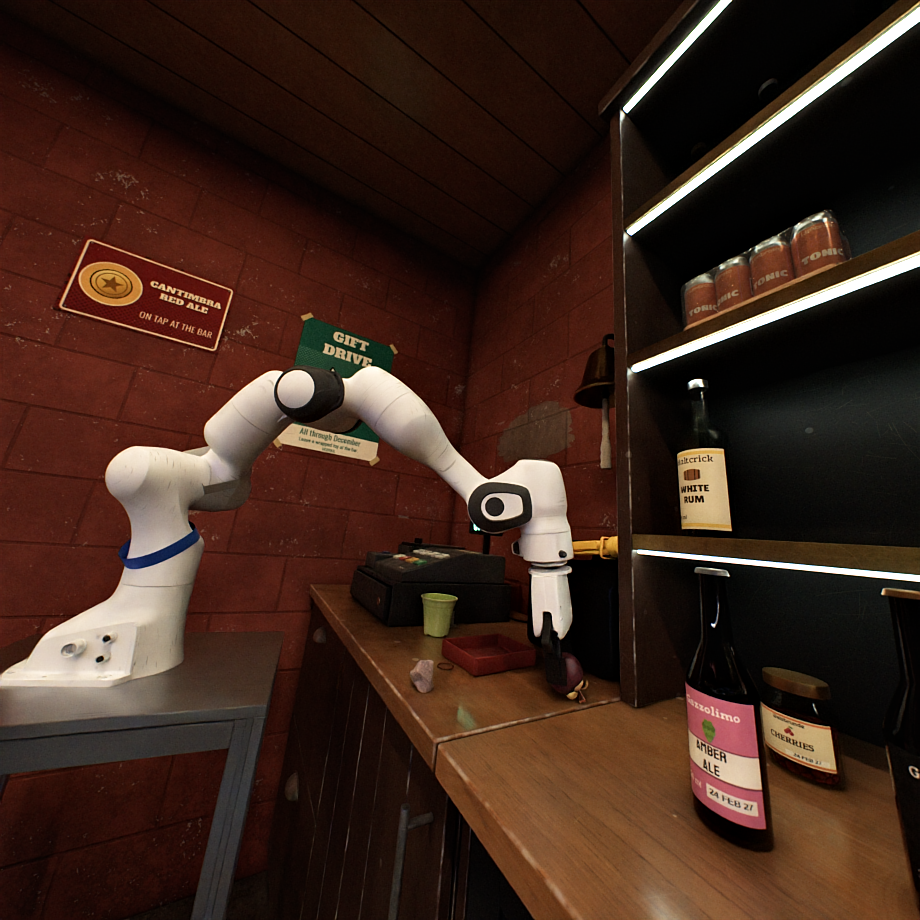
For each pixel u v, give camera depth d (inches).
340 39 45.59
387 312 68.75
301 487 55.34
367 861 21.23
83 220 46.93
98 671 21.69
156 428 47.22
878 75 19.79
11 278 42.46
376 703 25.02
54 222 45.37
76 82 49.08
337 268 64.83
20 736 16.68
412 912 16.49
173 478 24.40
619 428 26.82
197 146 55.86
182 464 25.17
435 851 15.98
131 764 40.84
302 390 22.69
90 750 17.55
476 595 39.29
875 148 23.18
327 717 34.27
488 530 23.04
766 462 26.90
